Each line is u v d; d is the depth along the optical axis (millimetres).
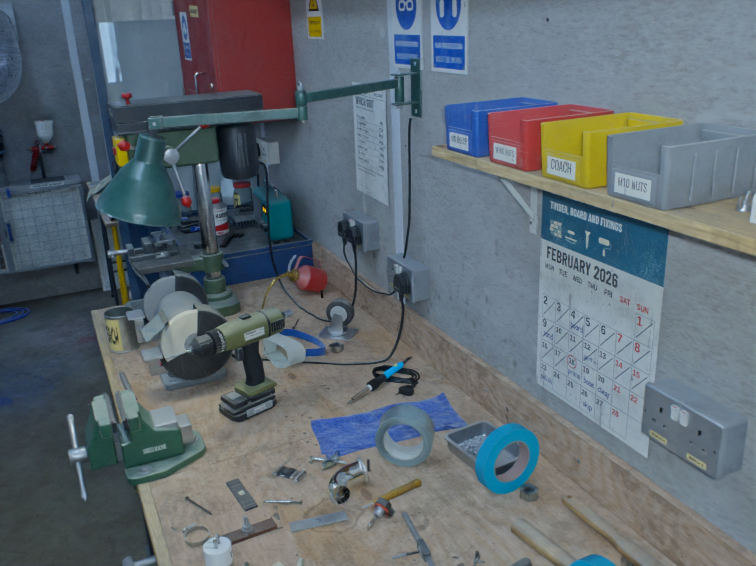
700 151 851
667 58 1029
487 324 1609
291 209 2578
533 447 1361
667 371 1139
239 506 1361
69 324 4617
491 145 1155
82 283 5168
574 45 1196
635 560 1138
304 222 2653
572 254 1291
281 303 2302
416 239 1851
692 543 1129
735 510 1066
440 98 1617
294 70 2445
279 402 1717
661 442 1111
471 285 1642
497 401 1590
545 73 1276
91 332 4482
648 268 1130
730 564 1066
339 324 2034
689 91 1005
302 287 2314
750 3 899
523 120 1068
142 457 1466
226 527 1306
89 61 4772
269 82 2423
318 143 2371
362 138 2032
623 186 906
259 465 1481
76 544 2667
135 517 2797
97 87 2818
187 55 2682
